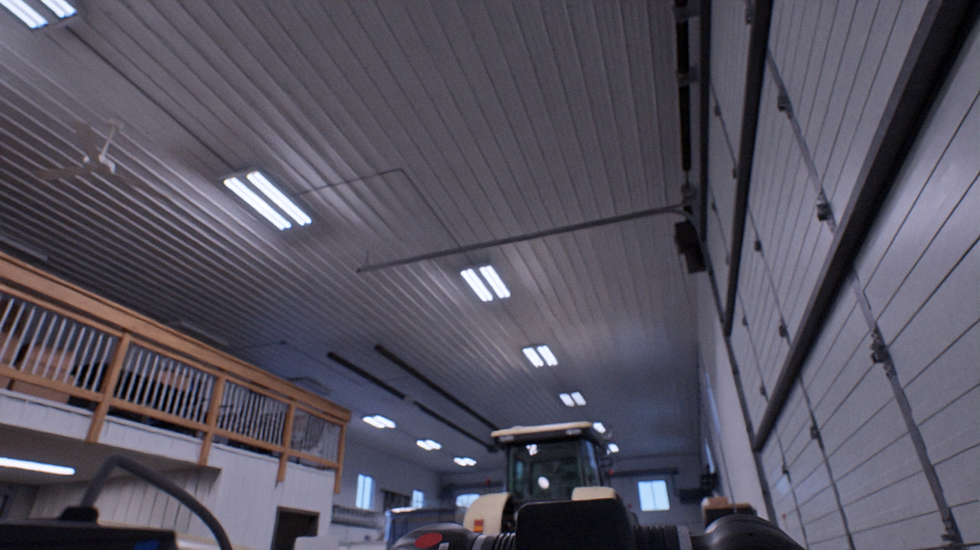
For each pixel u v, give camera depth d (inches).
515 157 265.67
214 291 376.29
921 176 59.02
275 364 505.97
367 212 302.08
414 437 779.76
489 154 263.31
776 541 18.27
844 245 79.57
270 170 269.40
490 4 194.92
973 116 49.02
